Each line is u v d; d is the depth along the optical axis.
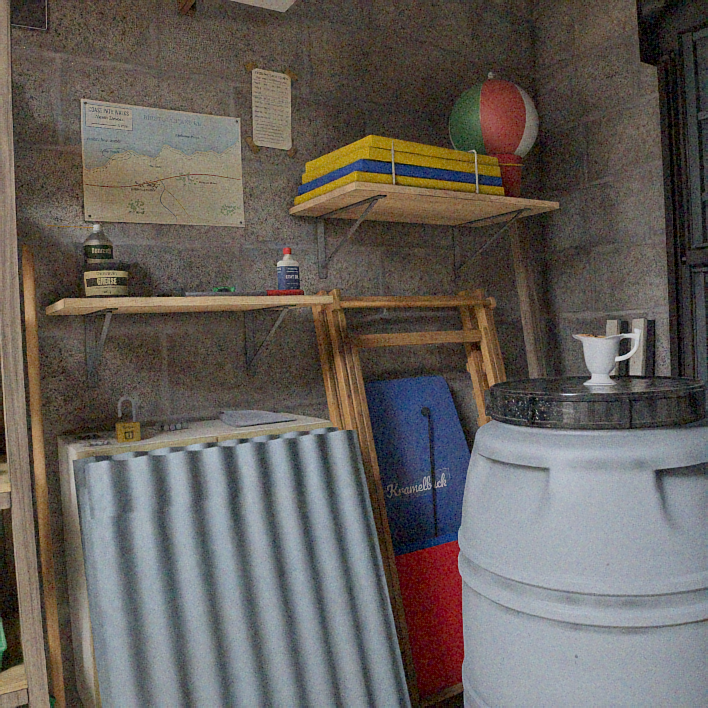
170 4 1.713
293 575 1.388
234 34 1.808
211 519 1.338
